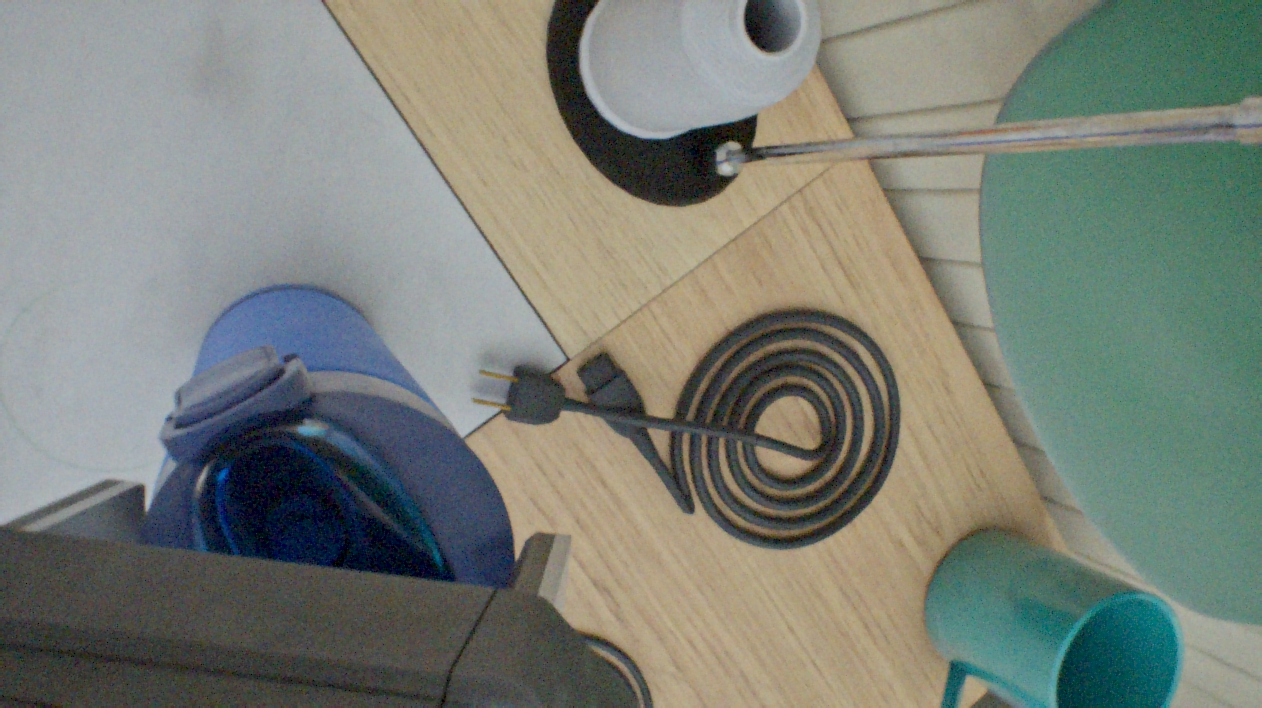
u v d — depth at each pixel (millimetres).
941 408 527
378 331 420
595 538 470
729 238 469
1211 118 207
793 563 510
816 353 490
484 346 437
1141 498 411
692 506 478
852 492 509
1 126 362
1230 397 325
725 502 485
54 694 105
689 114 369
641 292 458
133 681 109
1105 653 520
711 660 502
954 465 536
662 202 447
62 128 369
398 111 415
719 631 501
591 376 446
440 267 425
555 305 445
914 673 549
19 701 103
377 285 417
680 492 472
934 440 529
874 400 506
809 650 522
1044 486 595
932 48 427
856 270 496
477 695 113
